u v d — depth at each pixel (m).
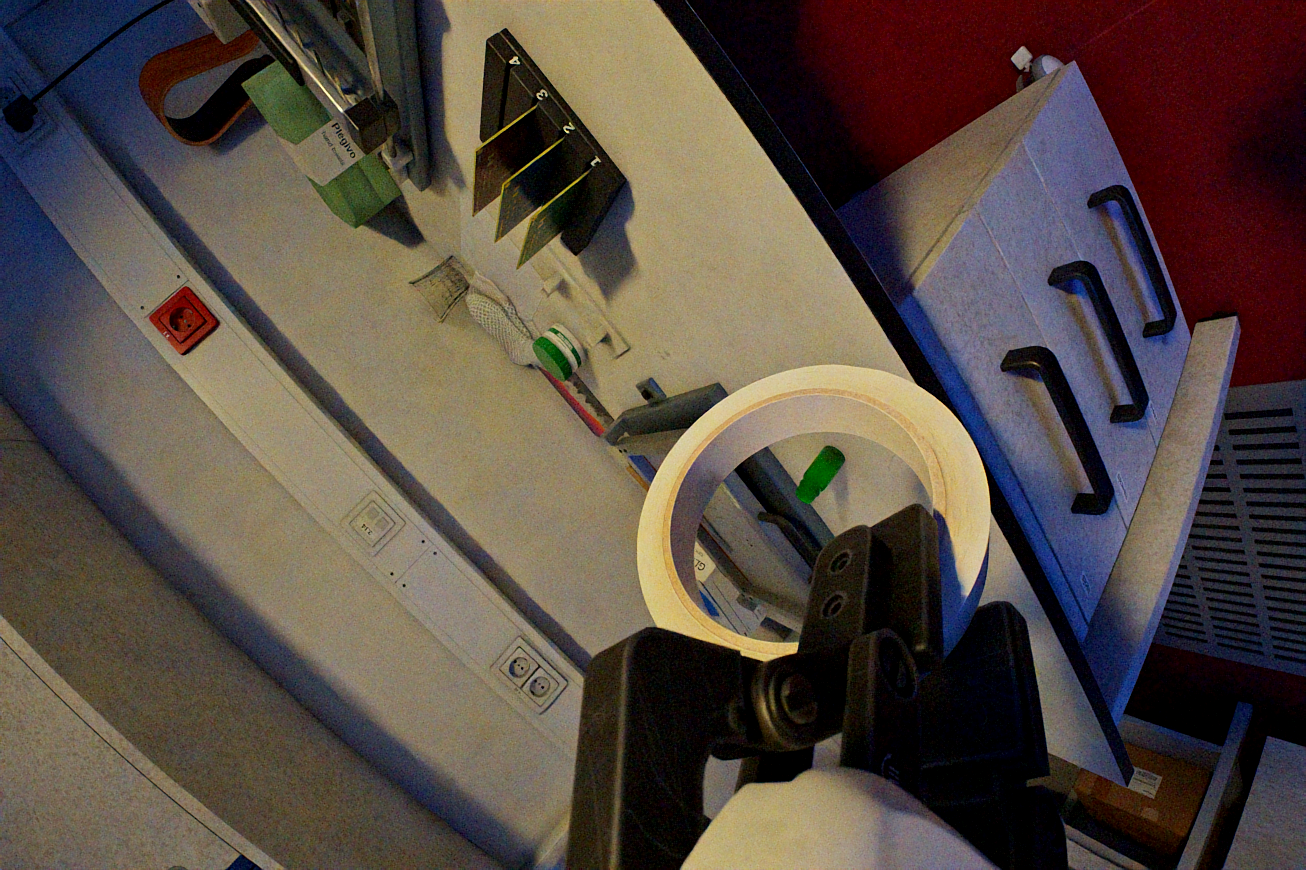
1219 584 0.890
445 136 0.532
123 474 0.747
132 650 0.588
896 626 0.085
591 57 0.296
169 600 0.728
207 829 0.513
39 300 0.702
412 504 0.869
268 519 0.825
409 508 0.841
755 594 0.740
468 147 0.511
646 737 0.054
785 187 0.262
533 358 0.834
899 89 0.799
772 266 0.313
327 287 0.867
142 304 0.704
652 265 0.416
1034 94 0.537
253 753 0.643
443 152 0.568
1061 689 0.380
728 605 0.889
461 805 0.920
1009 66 0.653
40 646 0.465
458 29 0.371
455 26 0.371
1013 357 0.425
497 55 0.328
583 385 0.815
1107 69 0.562
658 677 0.059
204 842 0.511
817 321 0.317
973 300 0.421
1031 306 0.454
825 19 0.804
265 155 0.831
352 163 0.732
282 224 0.841
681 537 0.159
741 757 0.069
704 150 0.286
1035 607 0.339
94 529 0.682
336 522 0.799
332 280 0.870
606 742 0.055
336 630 0.858
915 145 0.847
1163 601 0.472
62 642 0.496
